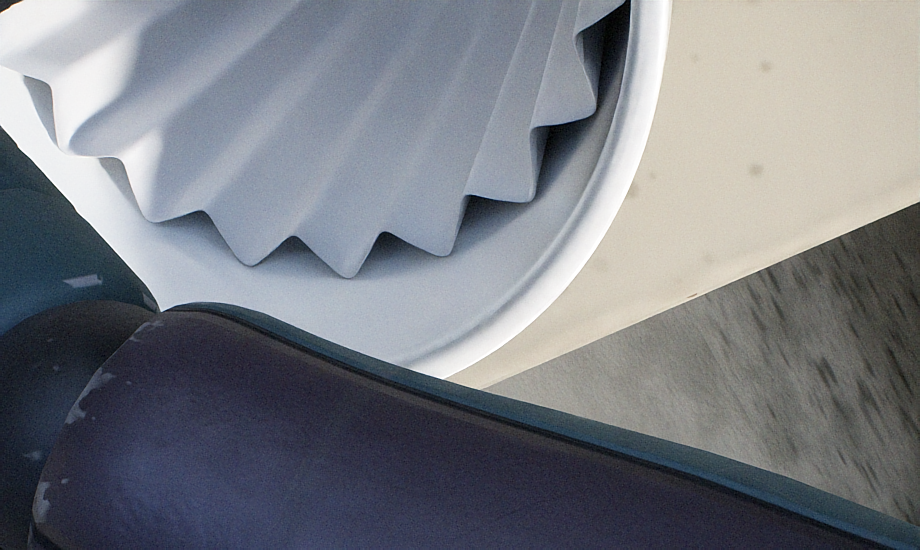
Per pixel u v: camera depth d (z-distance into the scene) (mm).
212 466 121
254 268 299
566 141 281
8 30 301
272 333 127
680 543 117
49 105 304
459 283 280
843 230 331
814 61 320
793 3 318
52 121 304
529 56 301
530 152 275
